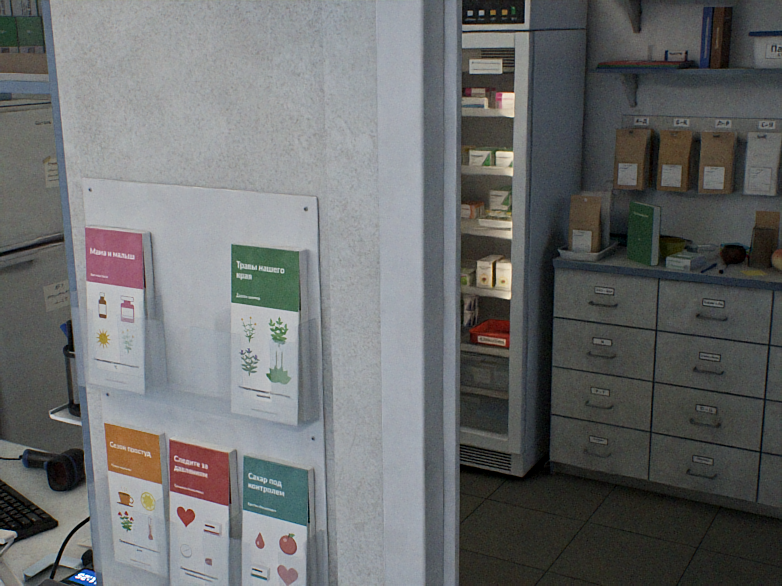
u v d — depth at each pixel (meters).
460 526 3.760
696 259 3.755
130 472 1.420
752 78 3.932
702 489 3.865
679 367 3.803
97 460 1.473
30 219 3.790
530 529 3.732
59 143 1.369
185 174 1.275
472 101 3.934
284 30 1.157
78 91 1.332
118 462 1.428
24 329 3.824
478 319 4.606
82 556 1.747
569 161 4.150
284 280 1.206
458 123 1.092
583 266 3.883
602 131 4.263
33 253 3.796
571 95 4.082
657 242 3.794
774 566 3.468
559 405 4.080
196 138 1.253
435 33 1.058
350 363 1.178
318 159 1.173
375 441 1.185
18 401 3.839
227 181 1.245
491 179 4.421
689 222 4.171
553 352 4.041
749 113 3.966
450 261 1.128
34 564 1.703
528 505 3.918
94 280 1.357
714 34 3.793
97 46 1.298
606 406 3.981
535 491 4.034
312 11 1.133
